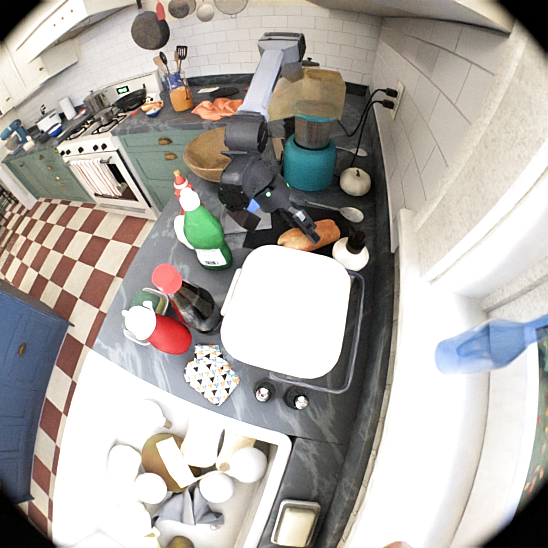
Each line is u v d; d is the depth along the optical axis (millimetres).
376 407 301
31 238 1861
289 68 419
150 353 420
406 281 283
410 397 208
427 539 102
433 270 250
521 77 70
